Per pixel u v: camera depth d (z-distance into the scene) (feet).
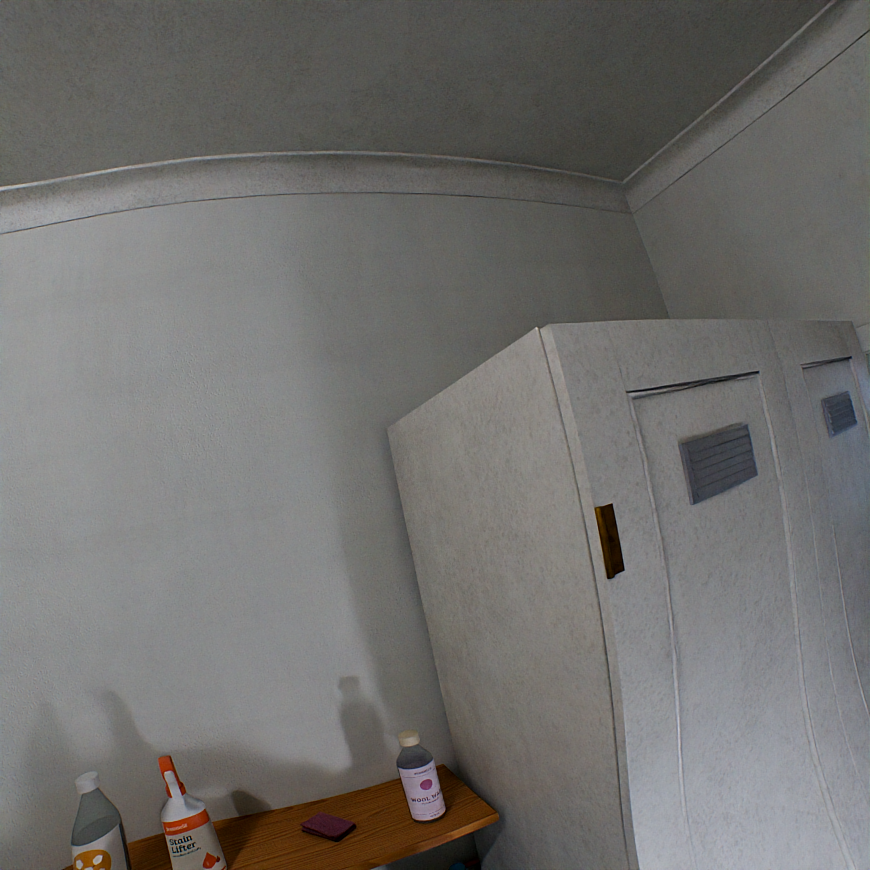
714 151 3.792
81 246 3.122
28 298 2.916
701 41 2.695
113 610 2.754
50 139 2.517
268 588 3.131
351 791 2.957
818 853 1.752
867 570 2.358
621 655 1.560
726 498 1.920
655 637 1.623
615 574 1.608
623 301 4.692
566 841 1.862
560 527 1.813
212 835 2.093
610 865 1.557
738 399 2.081
